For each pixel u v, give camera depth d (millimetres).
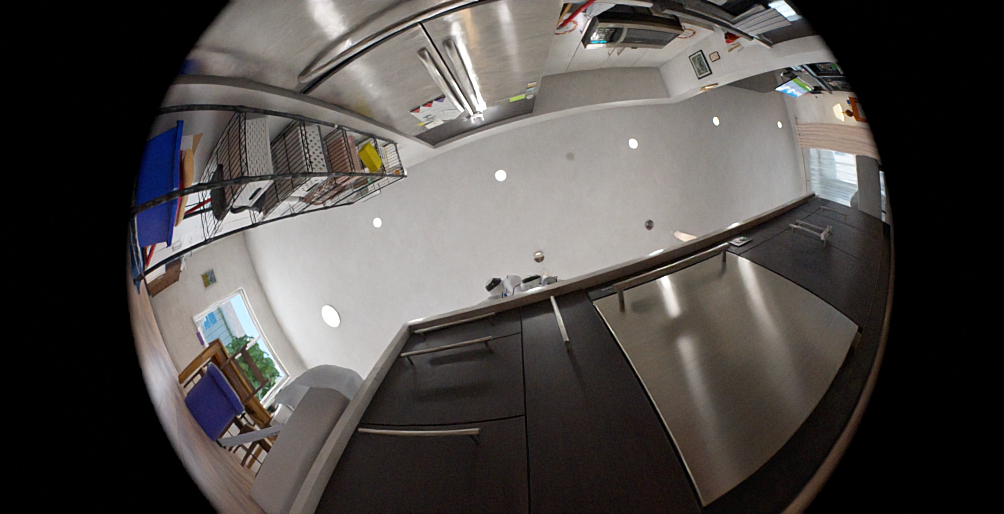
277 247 2716
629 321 572
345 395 492
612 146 2339
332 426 430
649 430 284
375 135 1160
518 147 2374
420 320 910
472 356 647
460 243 2697
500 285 1556
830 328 153
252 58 151
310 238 2676
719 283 539
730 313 419
